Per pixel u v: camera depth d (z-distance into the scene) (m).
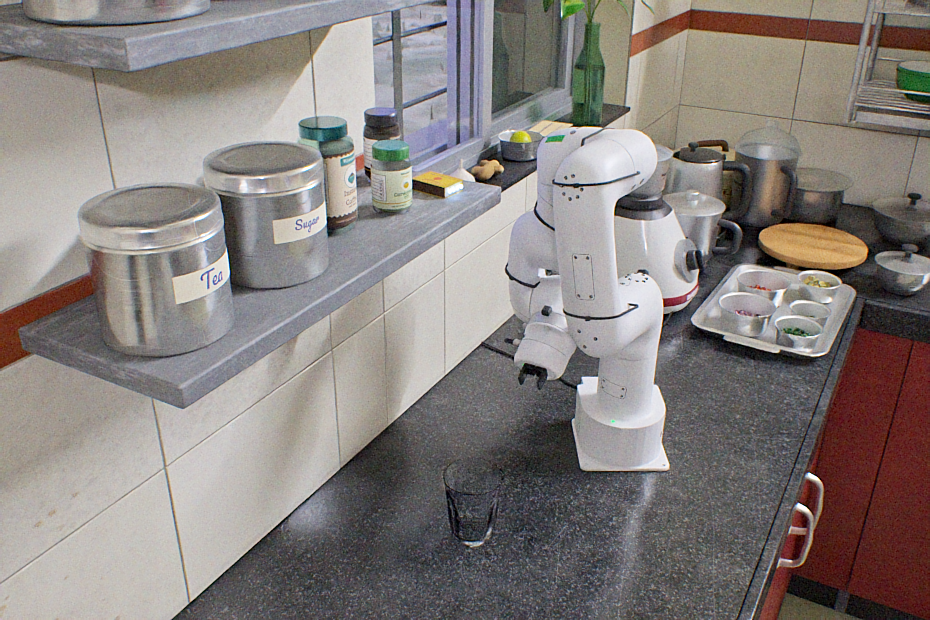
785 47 2.233
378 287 1.265
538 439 1.359
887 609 2.098
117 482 0.906
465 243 1.475
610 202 1.068
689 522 1.192
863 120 1.947
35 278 0.766
